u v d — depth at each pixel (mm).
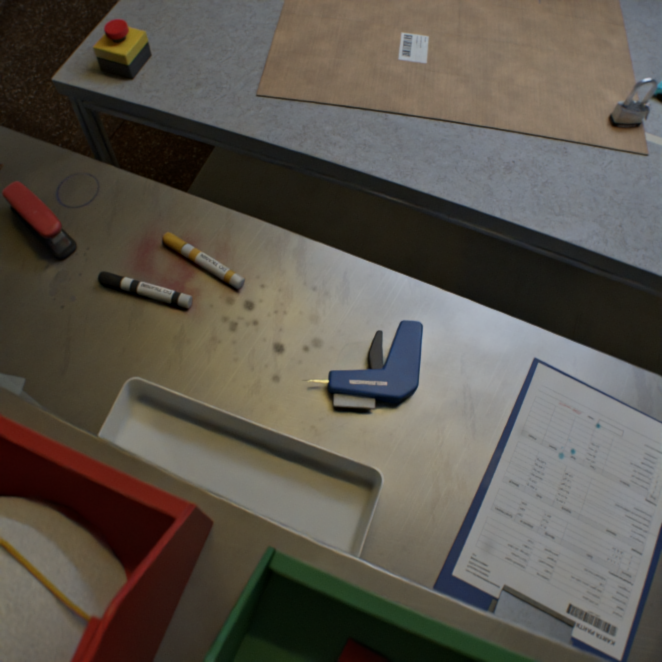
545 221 878
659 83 1006
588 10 1106
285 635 258
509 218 879
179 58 1015
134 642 211
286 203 1679
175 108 961
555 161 932
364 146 932
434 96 981
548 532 660
